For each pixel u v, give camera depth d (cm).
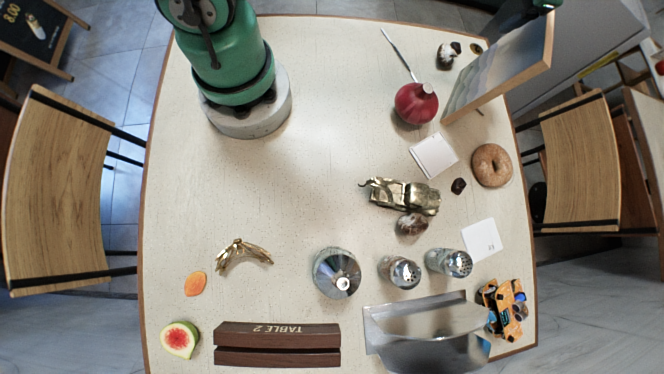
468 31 144.2
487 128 41.6
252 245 30.3
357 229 35.2
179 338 26.7
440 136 39.5
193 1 14.7
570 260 113.1
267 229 33.4
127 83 106.3
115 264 92.2
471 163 39.8
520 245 38.6
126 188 98.5
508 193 40.0
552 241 125.7
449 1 147.6
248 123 30.8
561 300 58.8
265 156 35.1
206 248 31.8
